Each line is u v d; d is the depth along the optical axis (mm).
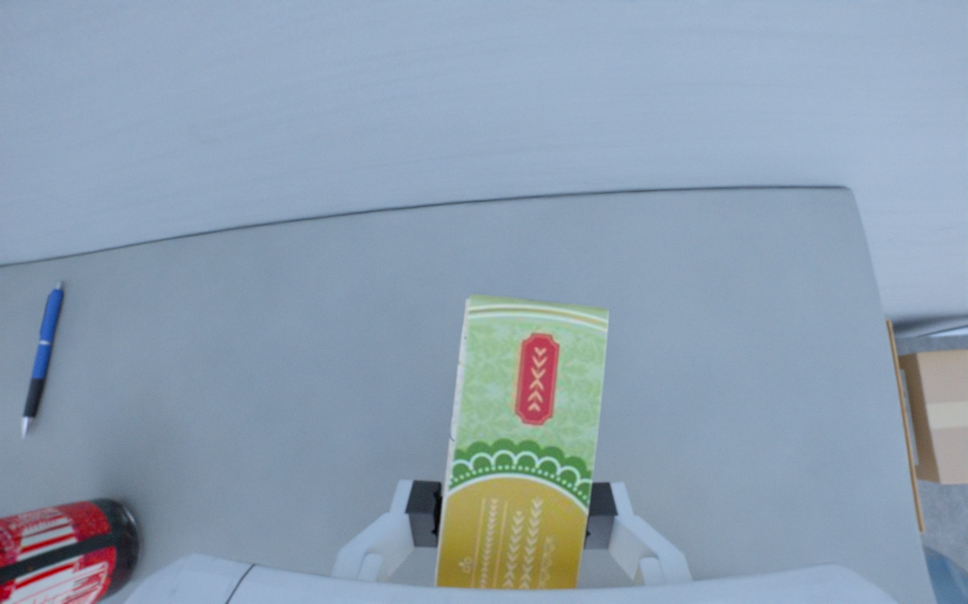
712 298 228
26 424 268
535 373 129
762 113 177
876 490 187
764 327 219
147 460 251
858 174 220
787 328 217
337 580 96
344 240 270
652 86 166
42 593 176
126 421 262
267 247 278
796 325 217
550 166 230
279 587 91
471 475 125
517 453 126
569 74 162
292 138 196
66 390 278
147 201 242
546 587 120
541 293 242
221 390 256
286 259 273
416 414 235
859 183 230
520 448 126
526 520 123
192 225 282
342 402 243
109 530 216
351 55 148
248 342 262
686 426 213
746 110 176
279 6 122
